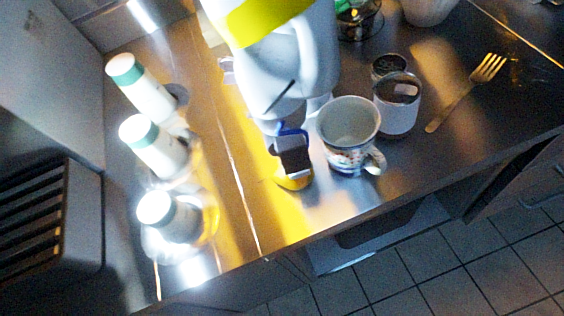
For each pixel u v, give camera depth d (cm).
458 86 55.6
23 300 52.1
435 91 56.3
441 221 113.8
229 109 66.5
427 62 60.1
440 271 121.1
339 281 128.0
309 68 31.1
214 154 61.2
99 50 88.9
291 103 36.0
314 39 28.4
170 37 86.1
